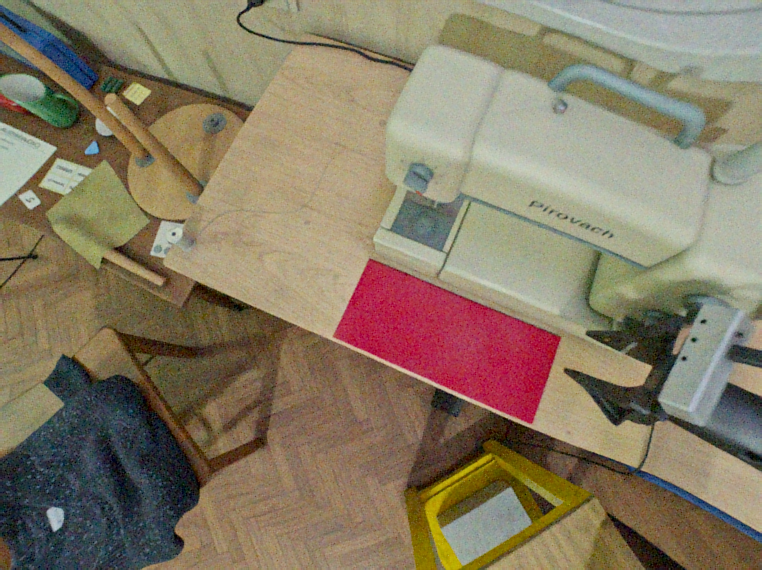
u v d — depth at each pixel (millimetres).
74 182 996
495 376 549
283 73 686
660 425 526
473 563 570
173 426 804
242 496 1175
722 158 314
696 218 306
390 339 563
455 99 335
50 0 1003
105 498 731
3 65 1090
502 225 528
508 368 551
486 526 926
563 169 318
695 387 255
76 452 751
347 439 1218
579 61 546
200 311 1327
